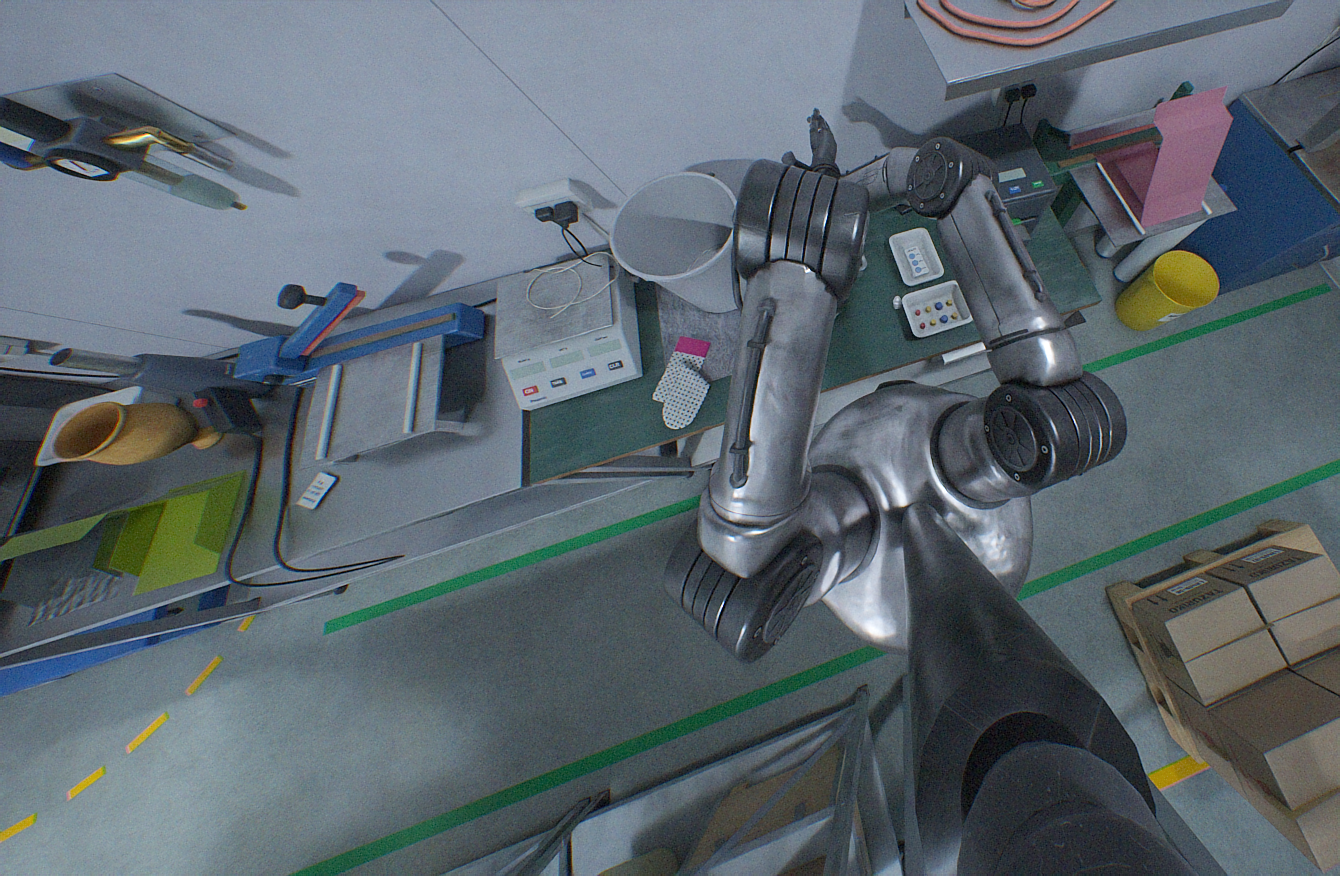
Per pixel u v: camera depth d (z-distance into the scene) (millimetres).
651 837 1143
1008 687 85
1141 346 1786
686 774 1210
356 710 1347
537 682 1370
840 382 922
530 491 1384
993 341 403
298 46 545
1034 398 353
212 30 508
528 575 1485
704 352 946
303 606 1455
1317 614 1159
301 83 580
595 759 1296
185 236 715
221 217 706
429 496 841
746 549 291
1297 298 1864
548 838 1126
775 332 265
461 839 1231
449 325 909
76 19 468
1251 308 1847
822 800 1005
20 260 668
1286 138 1239
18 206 604
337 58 568
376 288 949
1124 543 1507
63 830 1246
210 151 581
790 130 916
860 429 540
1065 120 1188
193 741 1321
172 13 486
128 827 1247
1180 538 1511
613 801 1260
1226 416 1673
